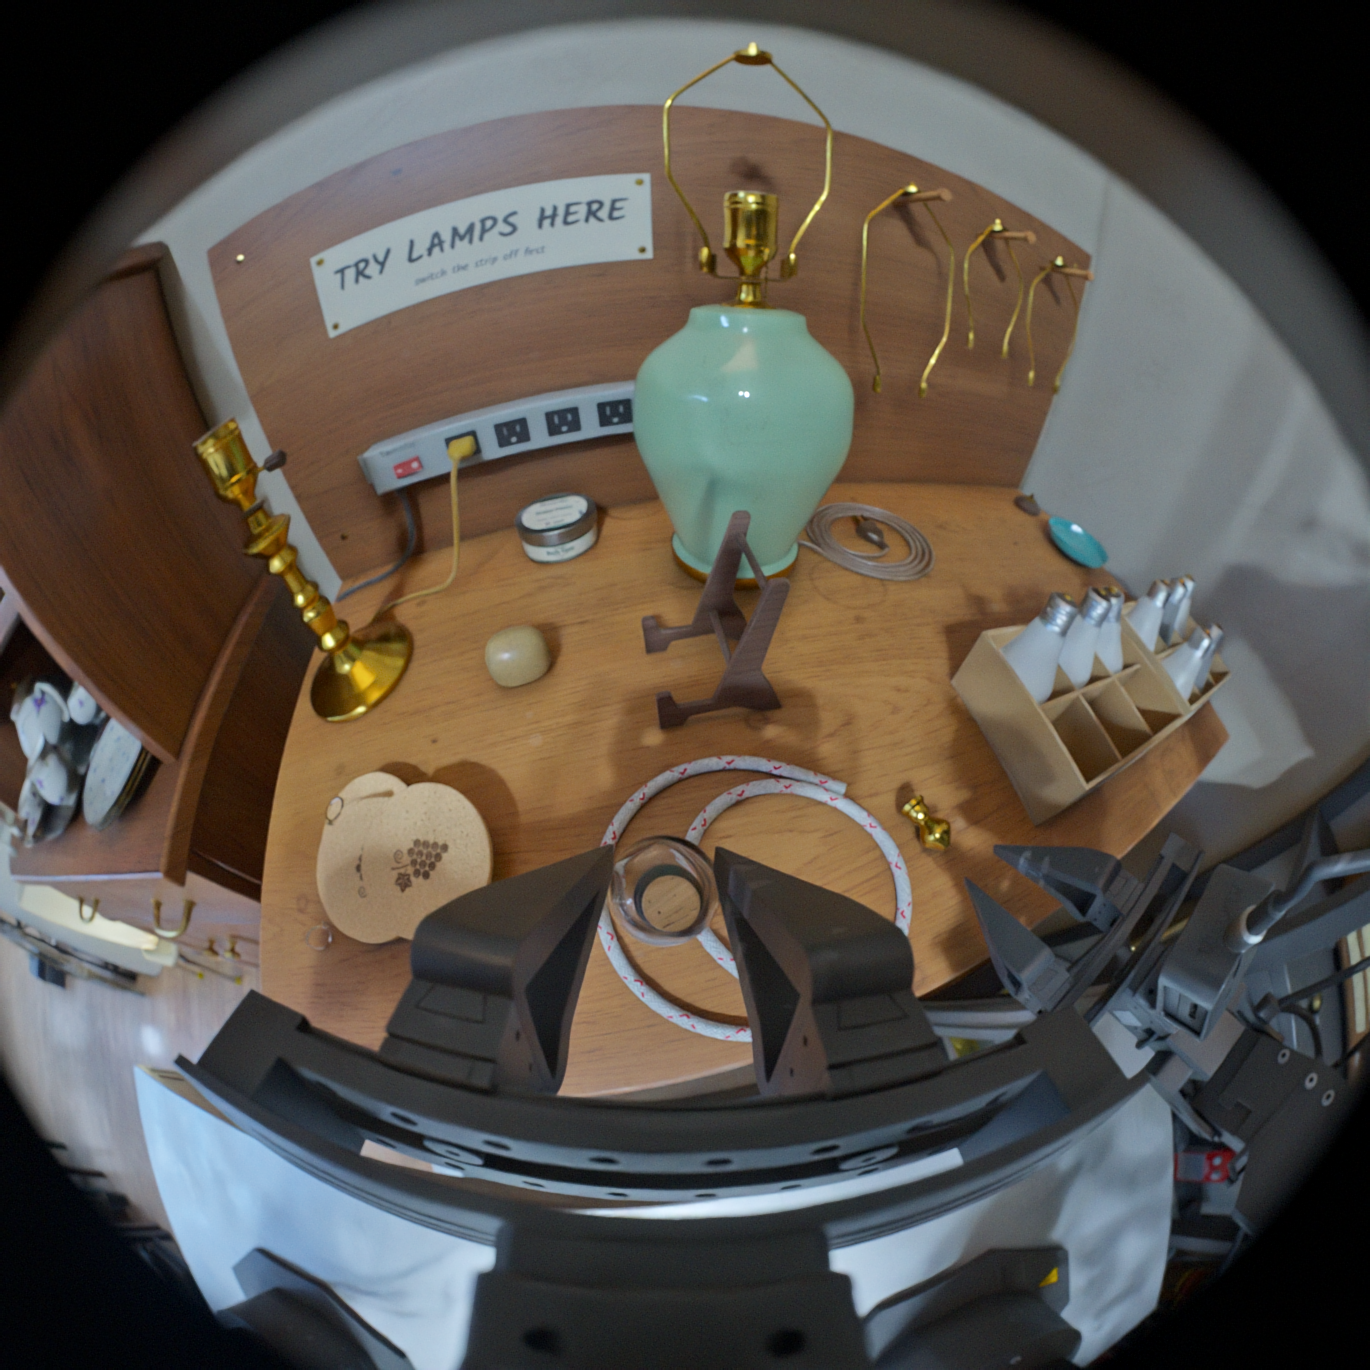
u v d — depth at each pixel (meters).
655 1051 0.195
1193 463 0.272
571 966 0.095
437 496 0.410
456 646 0.367
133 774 0.176
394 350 0.267
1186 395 0.232
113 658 0.143
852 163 0.187
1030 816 0.264
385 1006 0.195
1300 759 0.182
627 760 0.301
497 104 0.098
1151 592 0.289
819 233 0.261
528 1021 0.063
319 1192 0.099
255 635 0.331
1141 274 0.177
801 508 0.321
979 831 0.263
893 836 0.265
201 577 0.254
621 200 0.213
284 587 0.404
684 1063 0.191
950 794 0.280
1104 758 0.244
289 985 0.189
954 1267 0.083
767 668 0.347
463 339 0.287
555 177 0.179
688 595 0.397
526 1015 0.062
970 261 0.274
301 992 0.188
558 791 0.288
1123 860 0.520
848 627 0.374
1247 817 0.271
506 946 0.061
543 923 0.073
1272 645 0.222
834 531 0.463
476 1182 0.162
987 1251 0.084
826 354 0.247
